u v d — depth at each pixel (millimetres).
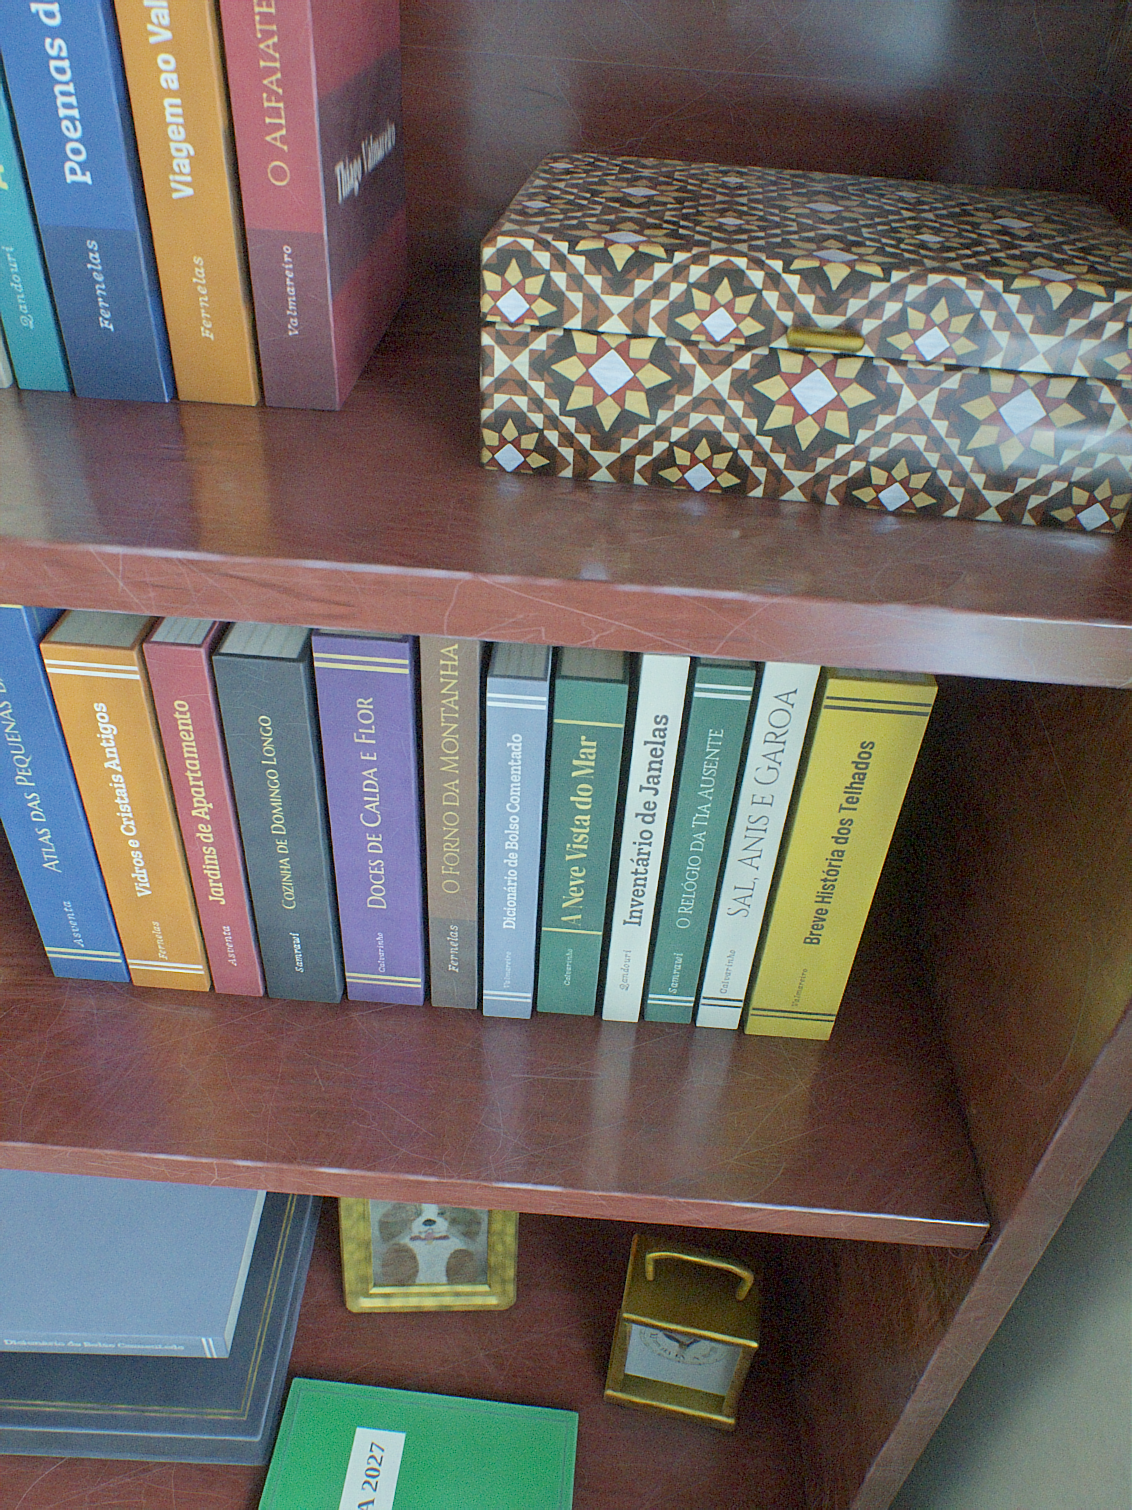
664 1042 556
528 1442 782
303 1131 508
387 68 423
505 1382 826
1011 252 332
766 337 324
